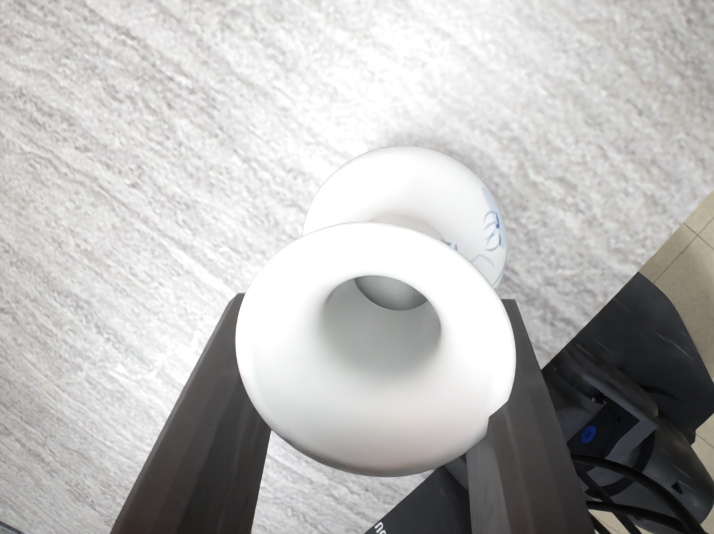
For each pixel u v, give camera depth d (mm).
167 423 67
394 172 114
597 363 643
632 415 643
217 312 187
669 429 694
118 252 187
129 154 175
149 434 211
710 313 890
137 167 176
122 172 177
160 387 202
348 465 75
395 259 67
